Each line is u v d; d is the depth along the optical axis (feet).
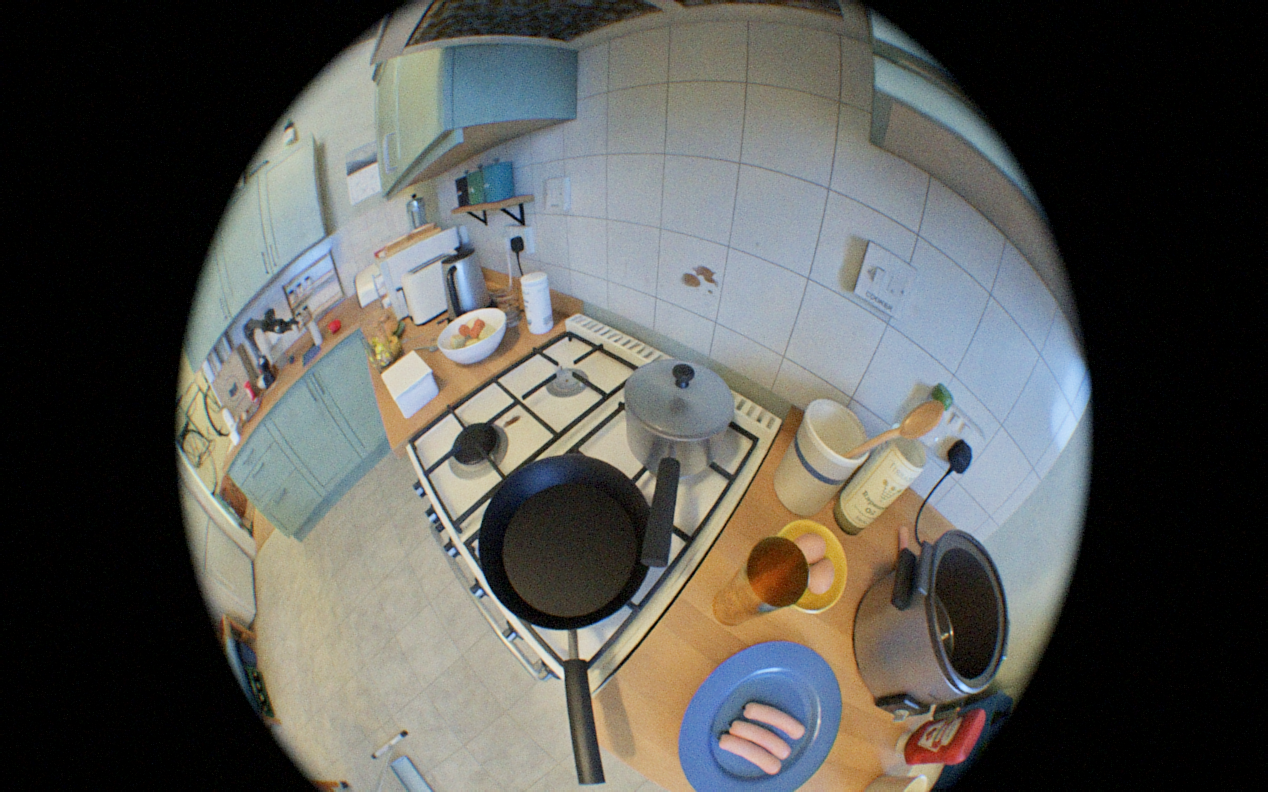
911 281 0.799
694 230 1.525
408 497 4.584
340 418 3.693
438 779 1.488
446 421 1.911
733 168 1.132
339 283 3.469
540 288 2.245
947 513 1.108
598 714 0.848
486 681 2.831
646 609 1.212
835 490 1.255
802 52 0.410
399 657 2.691
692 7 0.379
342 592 3.029
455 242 3.035
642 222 1.709
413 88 0.717
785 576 0.909
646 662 1.007
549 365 2.329
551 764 2.153
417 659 2.771
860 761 0.486
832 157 0.763
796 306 1.387
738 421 1.835
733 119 0.928
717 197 1.302
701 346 2.006
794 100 0.664
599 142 1.458
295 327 2.814
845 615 1.057
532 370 2.287
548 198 1.976
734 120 0.930
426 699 2.387
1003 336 0.487
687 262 1.693
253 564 2.114
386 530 4.066
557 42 0.745
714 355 1.973
